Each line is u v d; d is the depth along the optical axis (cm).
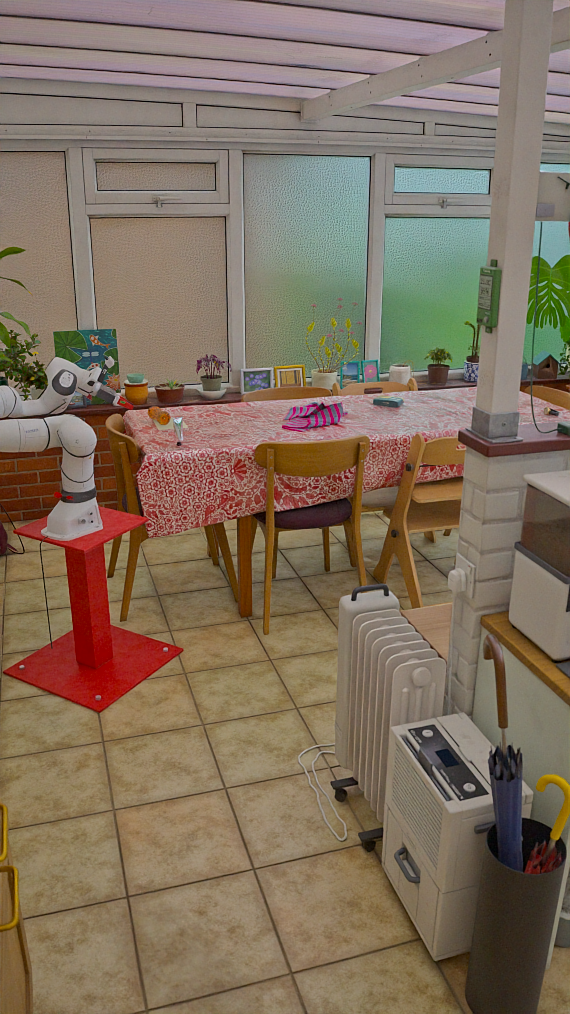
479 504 185.3
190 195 426.4
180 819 227.2
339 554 402.3
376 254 467.1
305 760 252.3
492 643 153.2
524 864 169.1
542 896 152.9
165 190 423.7
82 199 410.8
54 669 299.0
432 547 410.7
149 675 297.1
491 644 153.2
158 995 174.5
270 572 323.8
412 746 185.2
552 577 168.2
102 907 197.4
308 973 180.1
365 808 231.8
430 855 175.3
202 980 178.3
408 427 343.2
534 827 165.0
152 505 308.8
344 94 371.2
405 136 447.6
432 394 403.6
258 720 272.1
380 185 454.1
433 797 171.4
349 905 198.6
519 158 159.6
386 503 396.8
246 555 330.9
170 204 424.4
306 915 195.7
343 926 192.6
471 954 169.0
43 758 252.1
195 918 194.7
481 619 192.3
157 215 425.3
